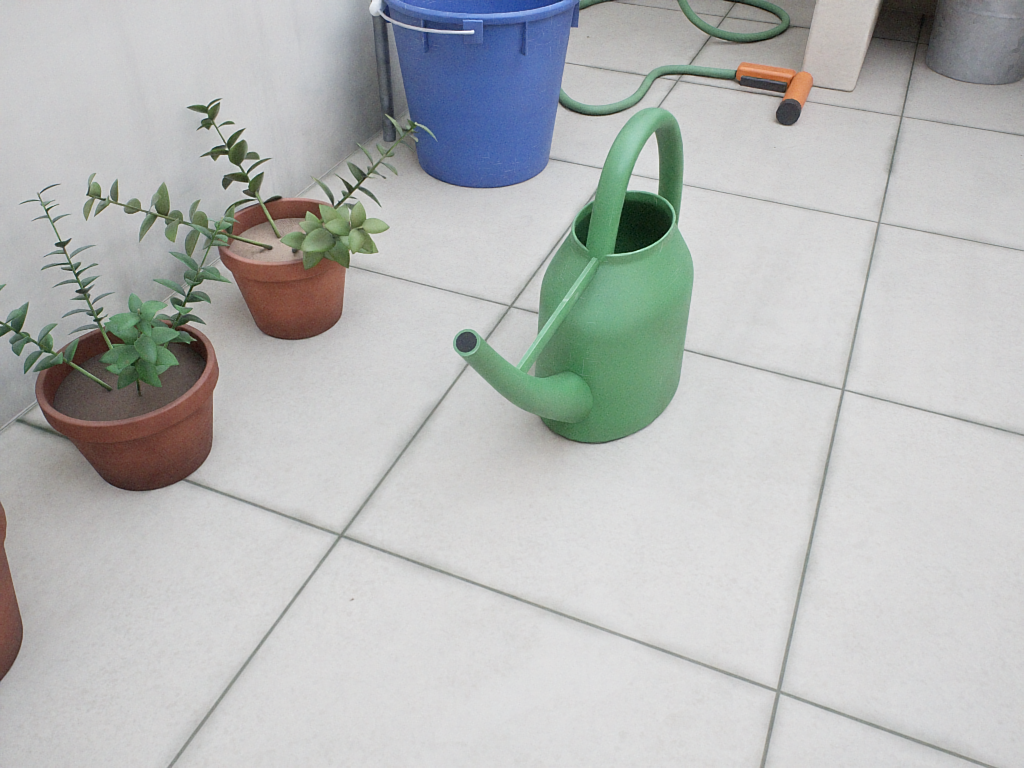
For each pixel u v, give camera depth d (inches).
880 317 42.90
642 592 30.47
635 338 33.06
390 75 54.95
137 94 38.63
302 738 26.37
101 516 32.96
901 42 72.20
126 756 25.92
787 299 44.03
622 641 28.98
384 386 38.75
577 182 53.35
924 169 54.91
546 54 48.18
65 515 32.98
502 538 32.26
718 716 26.98
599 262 32.28
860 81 65.79
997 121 60.45
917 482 34.52
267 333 41.33
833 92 64.16
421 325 42.20
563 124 59.69
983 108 62.12
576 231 35.80
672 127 34.13
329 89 52.04
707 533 32.49
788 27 74.84
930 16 77.23
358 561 31.42
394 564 31.33
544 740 26.36
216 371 33.35
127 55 37.57
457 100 48.71
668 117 33.11
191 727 26.61
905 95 63.81
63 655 28.47
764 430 36.74
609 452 35.69
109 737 26.36
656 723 26.80
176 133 41.43
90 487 34.07
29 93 33.70
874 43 71.99
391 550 31.81
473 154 51.00
